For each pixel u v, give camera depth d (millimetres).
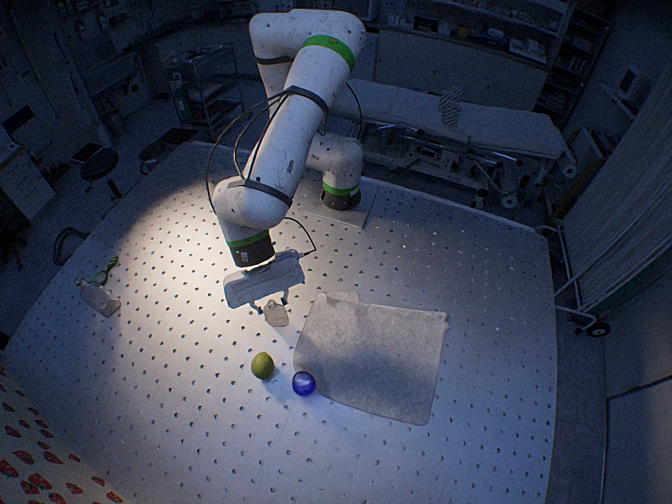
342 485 532
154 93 3657
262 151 474
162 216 1024
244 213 468
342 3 2674
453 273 891
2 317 1471
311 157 901
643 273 1085
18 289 1643
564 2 1838
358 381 687
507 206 2000
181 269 880
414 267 904
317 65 490
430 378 688
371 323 783
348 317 786
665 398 821
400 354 731
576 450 1105
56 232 2031
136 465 515
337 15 509
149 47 2956
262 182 463
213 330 761
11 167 1673
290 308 812
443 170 2079
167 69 2154
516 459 541
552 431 572
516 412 617
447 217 1042
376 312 803
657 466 670
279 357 723
